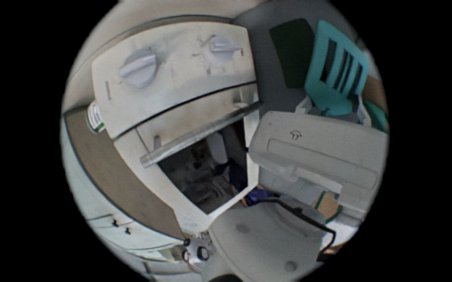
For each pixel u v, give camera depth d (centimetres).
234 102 16.5
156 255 26.3
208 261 5.8
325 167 5.7
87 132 12.1
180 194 16.2
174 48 8.9
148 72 7.0
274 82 16.6
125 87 7.2
